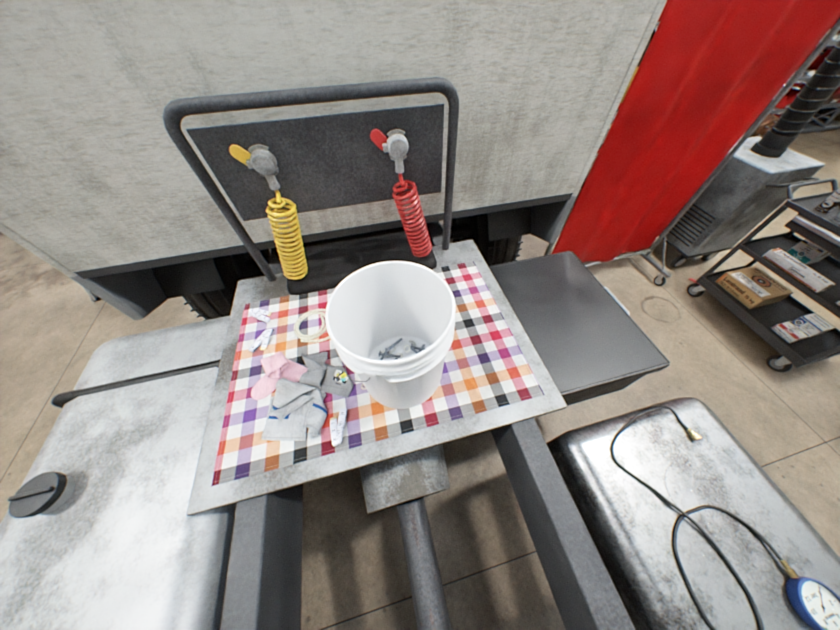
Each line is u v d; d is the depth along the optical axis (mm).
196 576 655
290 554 774
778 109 4063
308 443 778
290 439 782
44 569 648
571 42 876
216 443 780
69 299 2435
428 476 872
